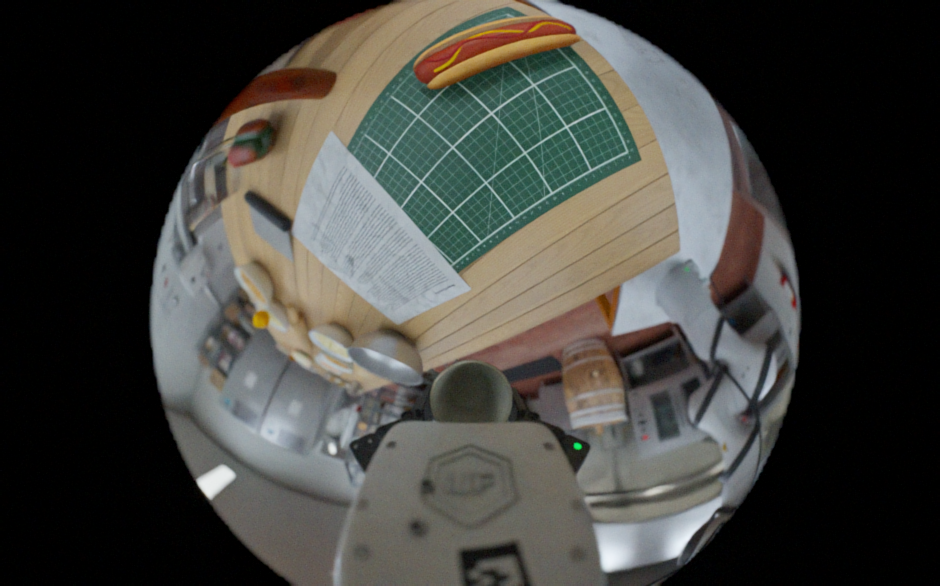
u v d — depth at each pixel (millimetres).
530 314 288
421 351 447
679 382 1002
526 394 3544
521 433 80
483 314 303
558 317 1555
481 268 230
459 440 75
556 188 137
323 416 2075
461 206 166
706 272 229
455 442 74
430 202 164
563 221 164
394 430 79
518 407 124
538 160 119
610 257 184
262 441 1043
